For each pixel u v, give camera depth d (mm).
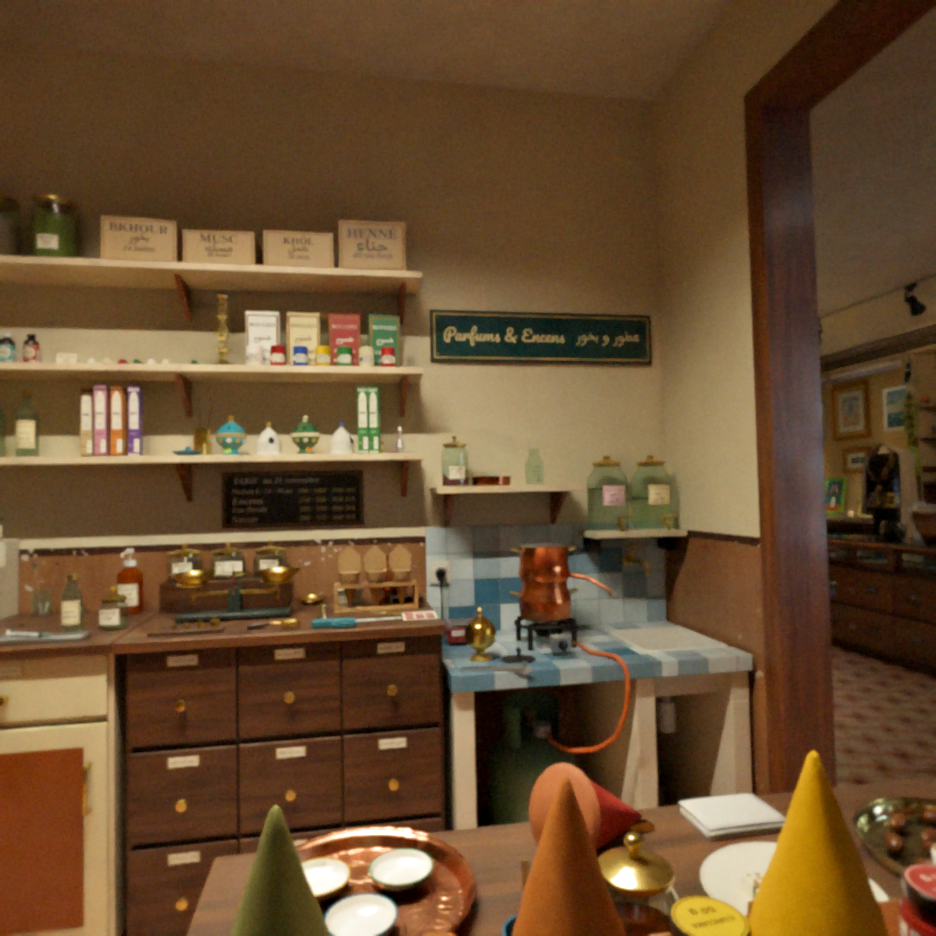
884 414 7815
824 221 4038
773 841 896
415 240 2544
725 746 2141
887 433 7804
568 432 2624
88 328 2325
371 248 2307
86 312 2326
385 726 1927
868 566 4860
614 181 2699
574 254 2656
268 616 2063
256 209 2442
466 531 2524
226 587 2240
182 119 2408
